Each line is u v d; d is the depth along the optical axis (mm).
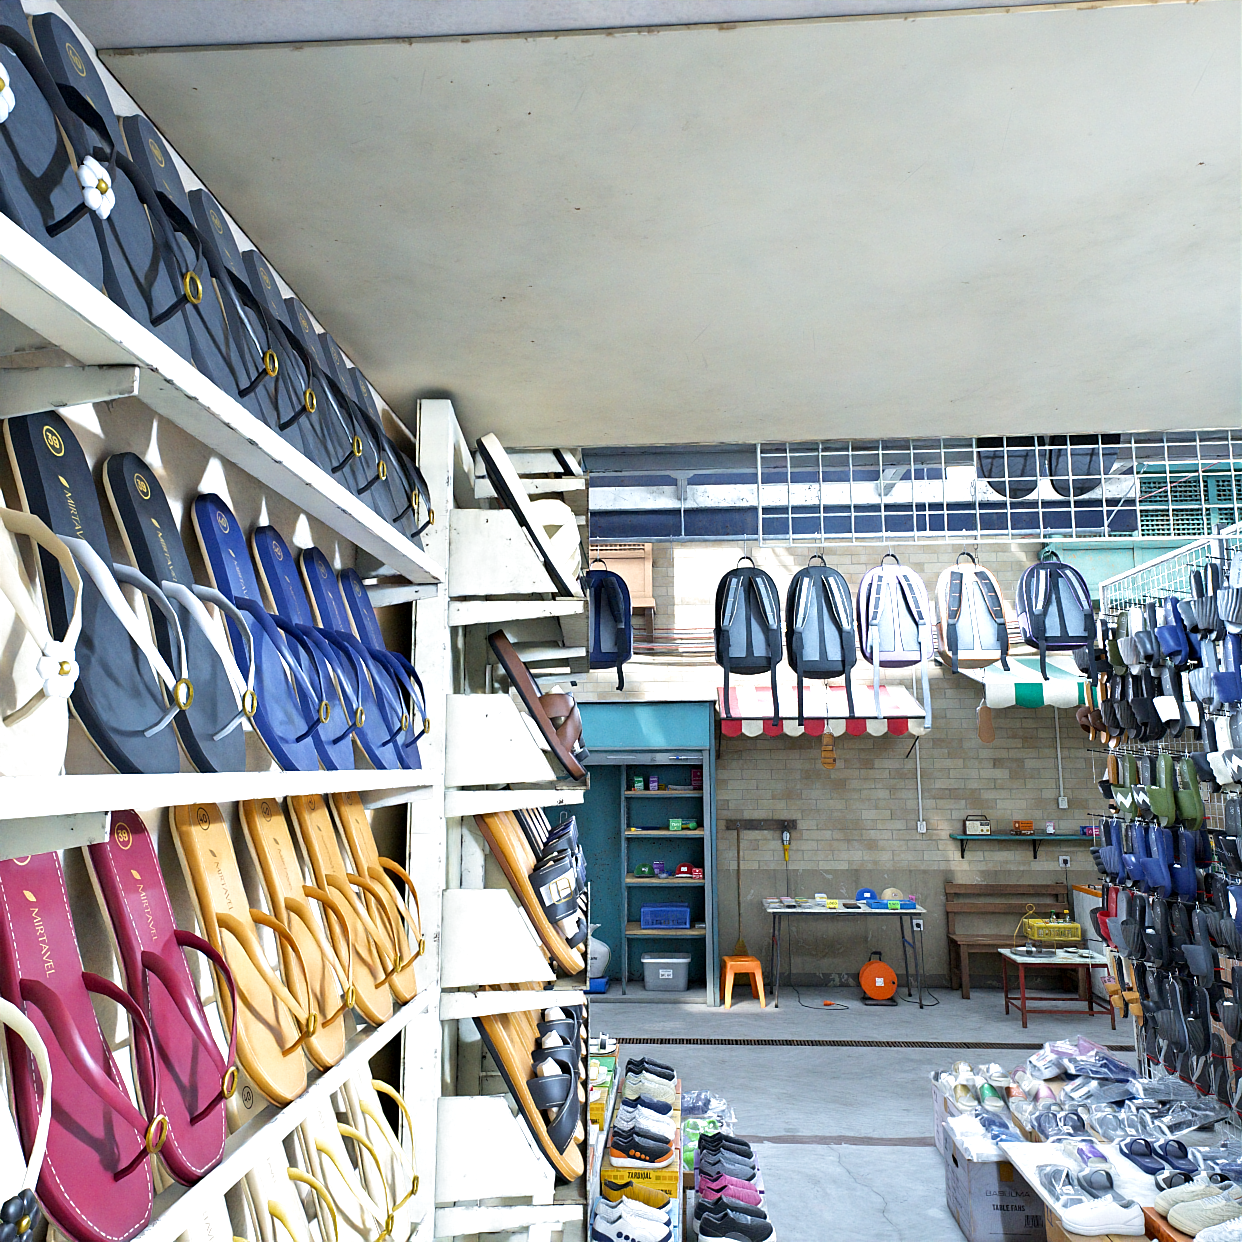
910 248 1019
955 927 8360
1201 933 3965
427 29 723
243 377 789
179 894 842
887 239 1001
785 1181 4477
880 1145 4894
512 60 746
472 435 1582
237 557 883
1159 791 4038
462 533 1376
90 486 667
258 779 724
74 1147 566
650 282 1085
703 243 1006
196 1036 666
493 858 1836
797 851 8519
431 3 699
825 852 8504
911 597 4186
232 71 758
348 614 1206
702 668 8782
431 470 1371
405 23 718
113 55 742
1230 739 3710
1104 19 713
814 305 1143
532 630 1897
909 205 941
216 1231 804
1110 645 4635
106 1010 737
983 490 5231
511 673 1635
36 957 588
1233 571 3683
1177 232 996
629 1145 2937
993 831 8448
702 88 778
